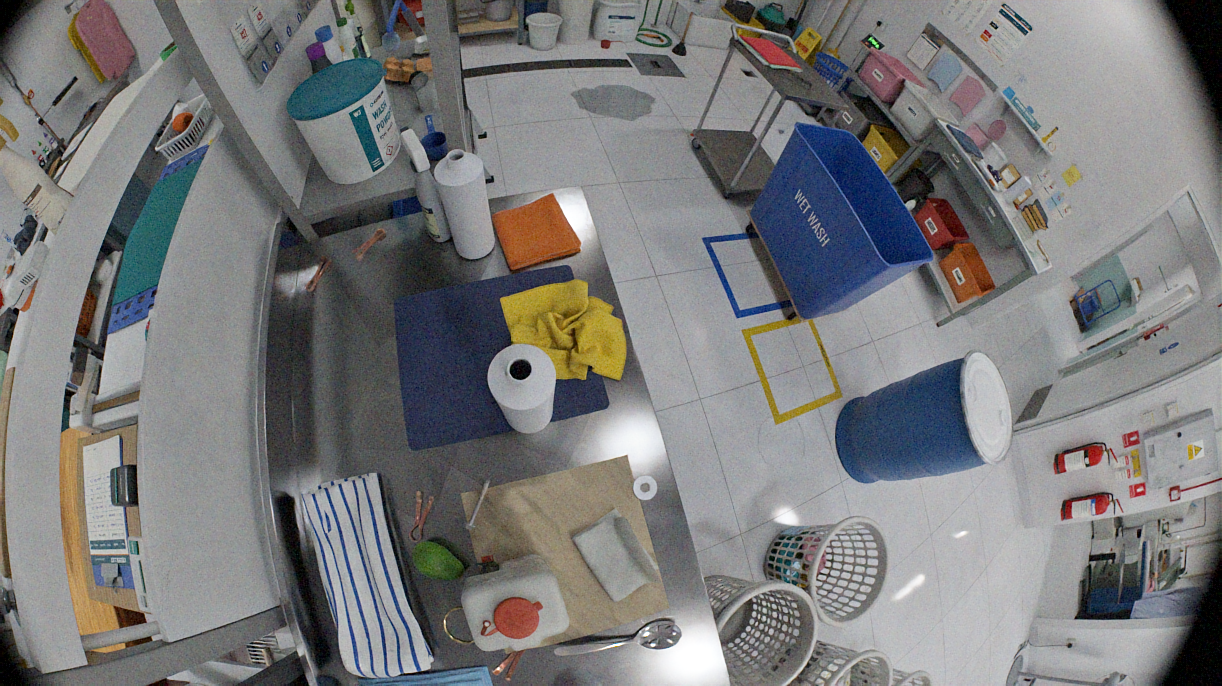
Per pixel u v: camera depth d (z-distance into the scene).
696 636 0.526
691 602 0.550
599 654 0.500
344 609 0.448
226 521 0.371
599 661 0.495
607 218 1.875
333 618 0.437
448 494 0.572
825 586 1.323
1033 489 1.483
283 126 0.599
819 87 1.394
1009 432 0.900
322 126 0.566
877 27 1.985
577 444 0.632
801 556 1.366
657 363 1.622
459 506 0.568
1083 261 1.044
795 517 1.437
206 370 0.412
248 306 0.558
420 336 0.662
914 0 1.524
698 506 1.418
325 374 0.610
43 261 0.126
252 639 0.309
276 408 0.523
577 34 2.466
